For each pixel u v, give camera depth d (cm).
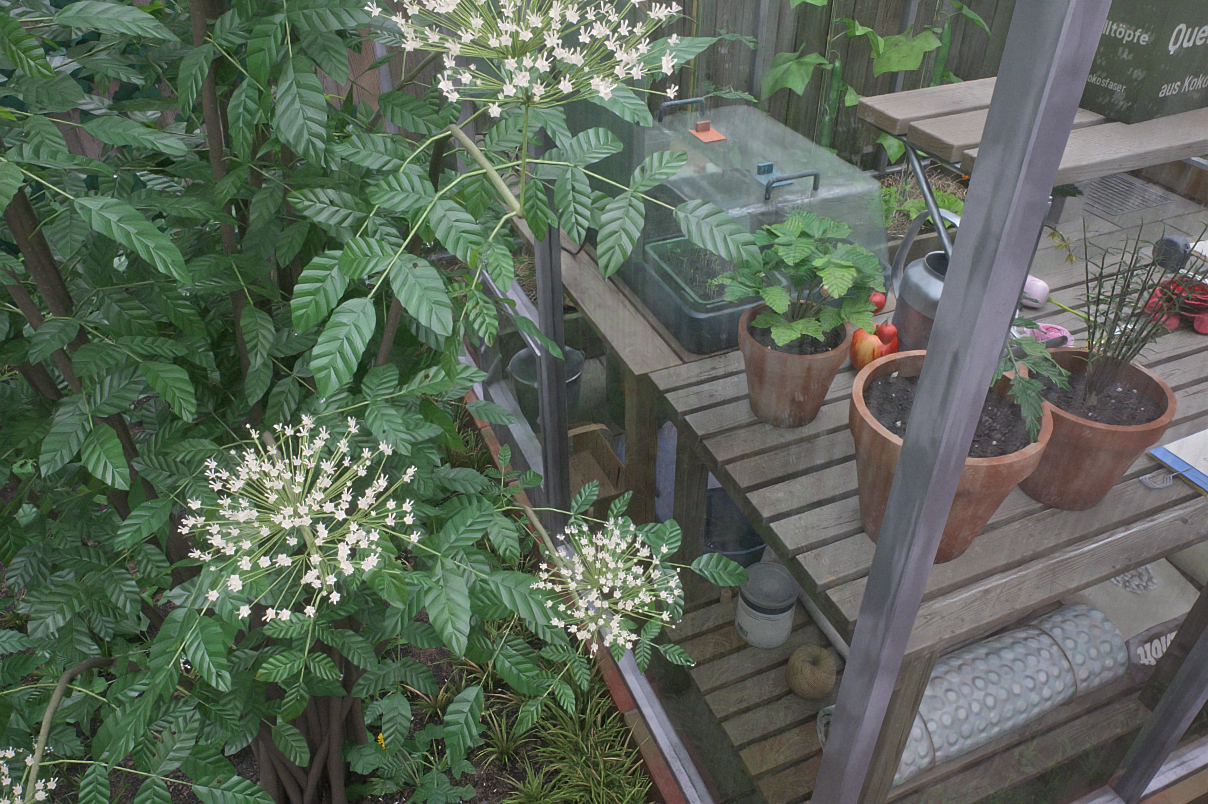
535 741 178.0
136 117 94.2
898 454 96.2
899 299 139.7
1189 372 140.3
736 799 167.9
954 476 71.4
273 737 114.0
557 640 80.2
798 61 295.6
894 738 110.5
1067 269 167.7
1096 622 148.3
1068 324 151.9
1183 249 163.8
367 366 104.5
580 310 159.2
